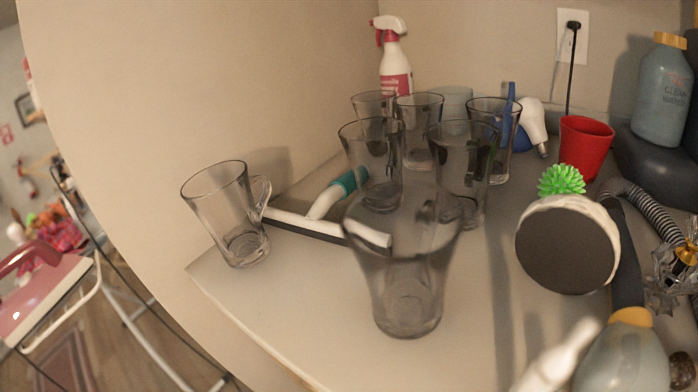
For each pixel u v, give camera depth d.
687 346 0.115
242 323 0.260
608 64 0.380
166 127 0.294
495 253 0.288
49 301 0.306
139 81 0.250
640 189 0.275
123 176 0.258
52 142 1.383
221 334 0.415
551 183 0.302
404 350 0.215
